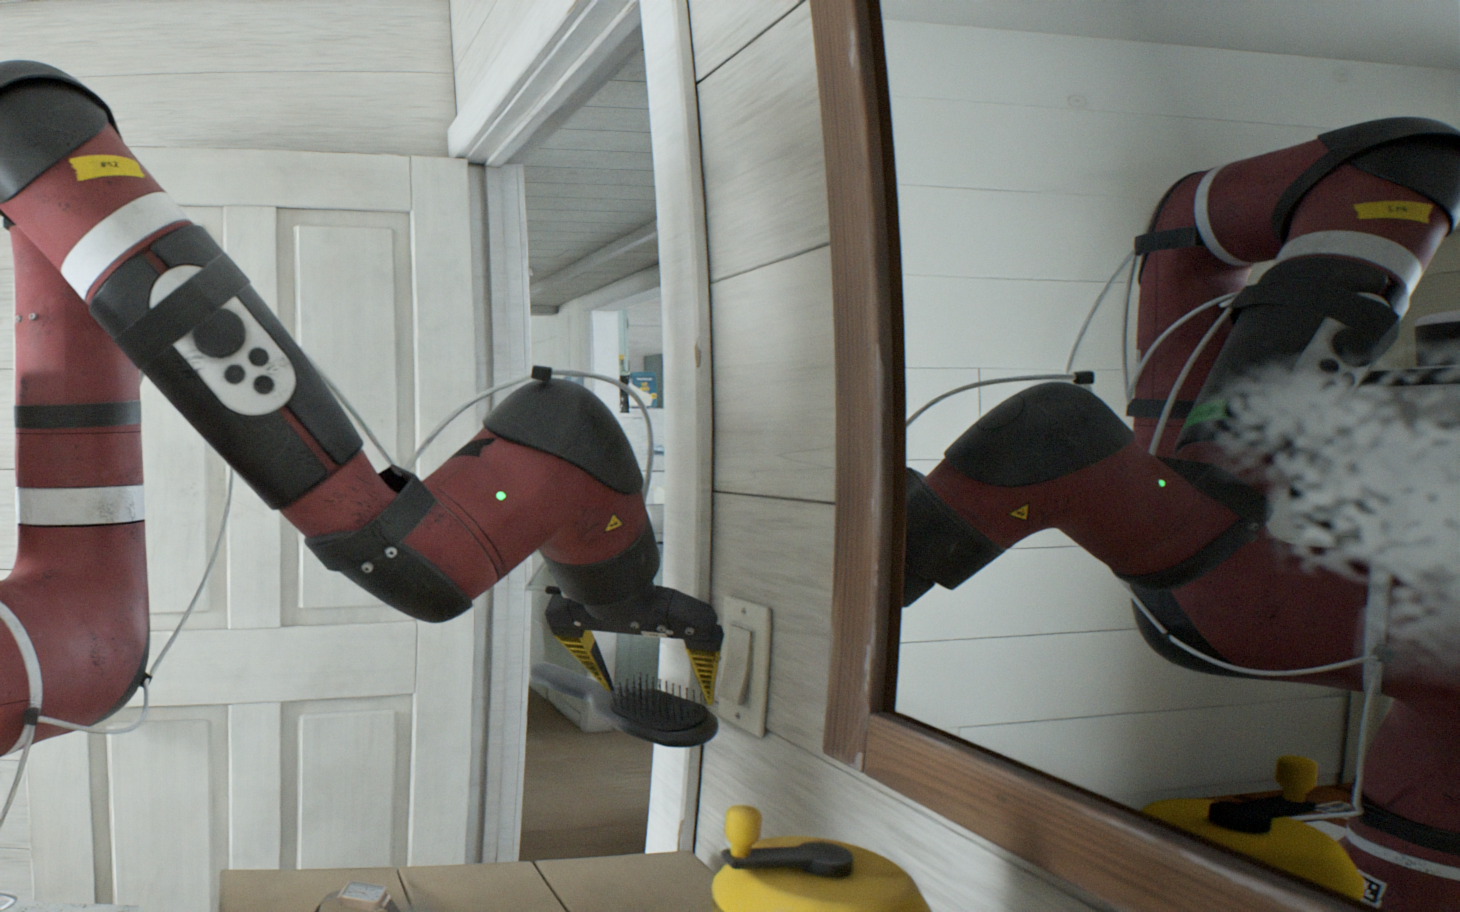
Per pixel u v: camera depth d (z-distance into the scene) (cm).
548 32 108.2
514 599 164.3
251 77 166.9
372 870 74.5
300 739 158.0
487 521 54.7
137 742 154.7
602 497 56.9
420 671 159.3
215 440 57.0
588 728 400.6
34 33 168.1
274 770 157.0
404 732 160.5
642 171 211.6
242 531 155.5
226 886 72.3
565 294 405.4
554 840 289.1
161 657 75.1
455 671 160.1
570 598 65.3
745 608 70.1
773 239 66.0
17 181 55.7
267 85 166.9
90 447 71.7
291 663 156.8
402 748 160.6
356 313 157.2
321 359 156.7
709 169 75.3
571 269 334.3
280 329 56.8
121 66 167.7
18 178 55.6
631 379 641.5
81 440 71.6
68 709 65.4
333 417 55.6
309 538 57.3
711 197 75.3
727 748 73.1
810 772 60.9
